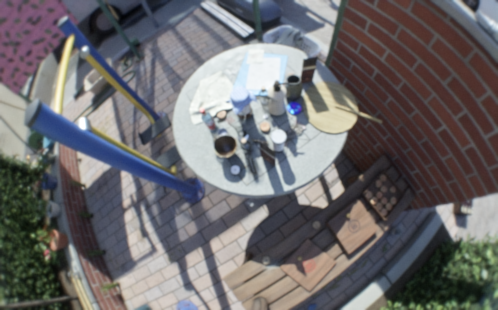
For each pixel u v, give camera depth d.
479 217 1.041
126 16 2.747
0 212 0.623
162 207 1.403
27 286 0.553
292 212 1.316
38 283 0.680
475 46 0.265
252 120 0.774
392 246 1.137
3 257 0.462
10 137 1.129
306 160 0.698
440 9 0.300
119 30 1.584
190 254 1.264
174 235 1.321
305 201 1.334
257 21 1.620
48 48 0.968
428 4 0.323
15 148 1.186
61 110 0.399
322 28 1.959
